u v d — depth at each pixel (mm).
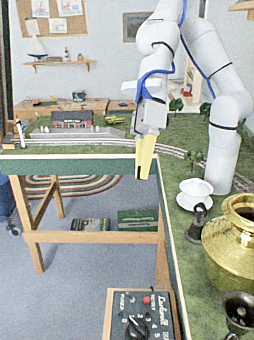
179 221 758
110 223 2033
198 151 940
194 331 485
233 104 716
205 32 742
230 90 784
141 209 2176
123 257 1728
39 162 1213
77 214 2144
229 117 735
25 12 3083
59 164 1213
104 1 3000
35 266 1597
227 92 794
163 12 640
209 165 847
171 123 1519
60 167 1221
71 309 1419
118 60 3302
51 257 1748
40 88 3521
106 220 2007
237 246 478
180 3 678
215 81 803
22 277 1613
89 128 1398
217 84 805
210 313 514
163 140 1298
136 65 3321
